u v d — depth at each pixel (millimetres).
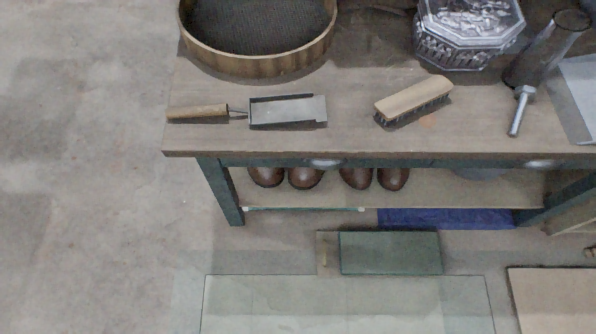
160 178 1722
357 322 1480
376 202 1454
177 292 1518
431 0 939
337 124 924
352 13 1077
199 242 1603
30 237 1603
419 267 1528
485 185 1489
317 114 912
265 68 946
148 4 2167
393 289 1533
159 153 1774
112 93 1911
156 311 1488
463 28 894
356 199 1458
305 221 1646
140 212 1654
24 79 1940
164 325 1467
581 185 1269
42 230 1616
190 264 1565
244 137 906
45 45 2034
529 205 1456
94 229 1621
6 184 1701
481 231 1637
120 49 2029
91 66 1979
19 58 1996
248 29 1047
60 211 1652
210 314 1486
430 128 922
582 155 911
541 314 1483
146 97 1903
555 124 931
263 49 1018
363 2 1077
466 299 1520
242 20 1043
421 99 906
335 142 903
